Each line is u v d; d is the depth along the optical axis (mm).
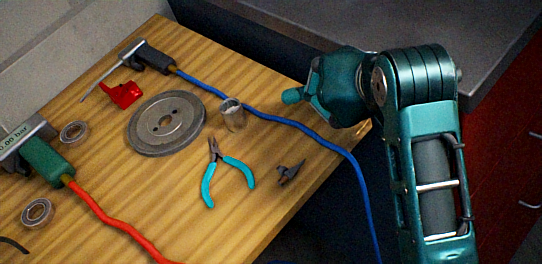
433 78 494
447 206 510
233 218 719
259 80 867
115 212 774
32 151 843
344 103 622
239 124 798
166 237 727
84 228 770
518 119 859
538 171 1125
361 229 1201
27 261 759
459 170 505
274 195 726
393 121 511
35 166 825
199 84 878
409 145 497
